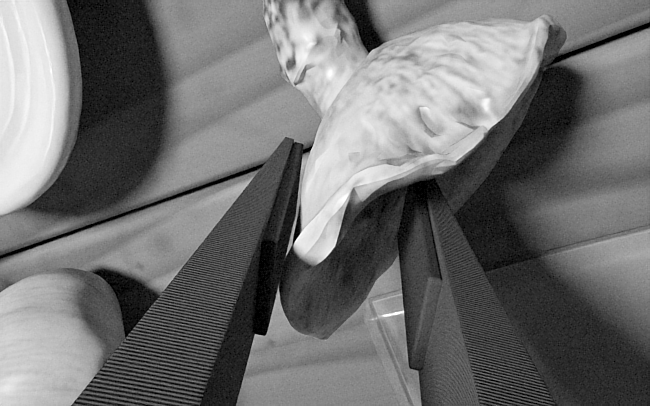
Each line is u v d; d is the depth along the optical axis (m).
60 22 0.096
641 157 0.113
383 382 0.159
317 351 0.157
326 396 0.166
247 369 0.165
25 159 0.112
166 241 0.144
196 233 0.141
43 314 0.125
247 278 0.059
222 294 0.054
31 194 0.115
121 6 0.113
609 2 0.099
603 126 0.110
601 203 0.119
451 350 0.060
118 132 0.129
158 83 0.120
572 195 0.119
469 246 0.074
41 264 0.155
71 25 0.099
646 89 0.106
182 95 0.121
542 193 0.120
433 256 0.072
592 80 0.106
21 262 0.156
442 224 0.078
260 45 0.112
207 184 0.138
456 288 0.064
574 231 0.124
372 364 0.156
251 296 0.065
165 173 0.133
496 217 0.125
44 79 0.101
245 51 0.113
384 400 0.163
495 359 0.054
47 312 0.126
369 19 0.106
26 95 0.106
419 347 0.072
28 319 0.124
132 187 0.136
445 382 0.061
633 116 0.109
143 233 0.144
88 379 0.122
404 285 0.086
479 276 0.067
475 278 0.067
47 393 0.118
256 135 0.123
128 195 0.138
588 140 0.112
